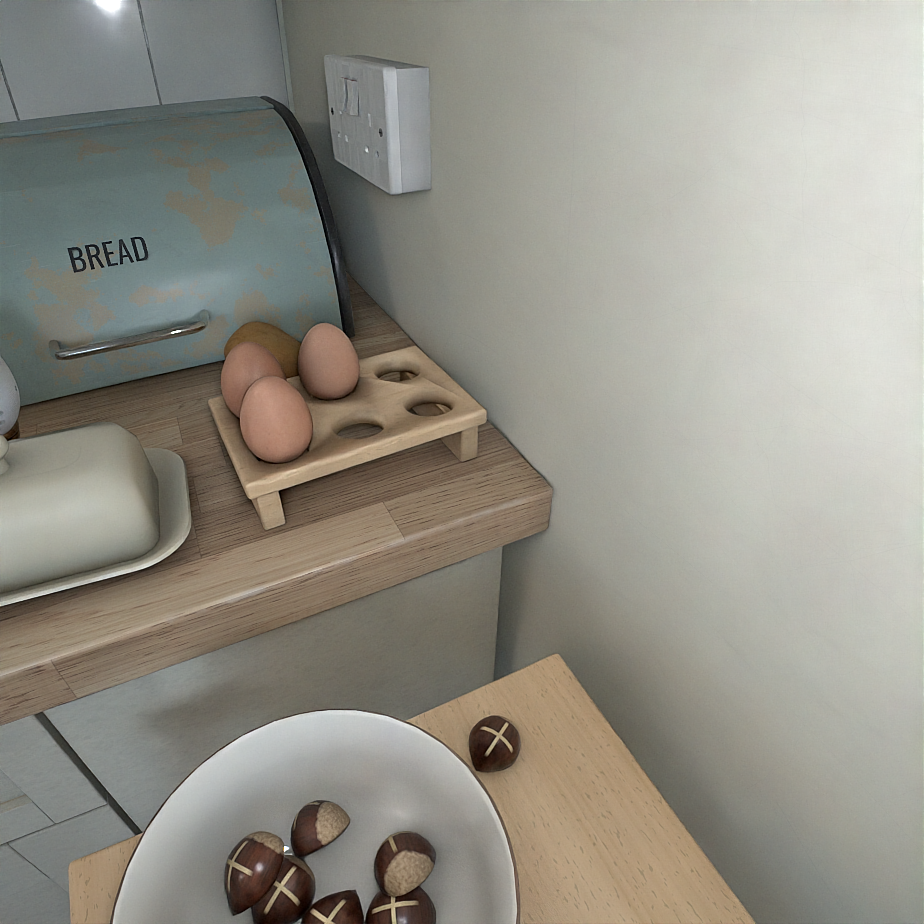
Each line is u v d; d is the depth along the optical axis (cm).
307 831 26.6
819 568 24.0
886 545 21.0
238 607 34.5
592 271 31.9
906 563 20.5
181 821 25.2
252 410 35.0
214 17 66.3
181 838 25.2
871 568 21.8
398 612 44.6
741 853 33.5
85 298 48.0
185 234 50.5
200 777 25.9
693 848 29.1
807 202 20.3
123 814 44.5
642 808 30.7
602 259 30.9
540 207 34.5
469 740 32.8
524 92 32.7
